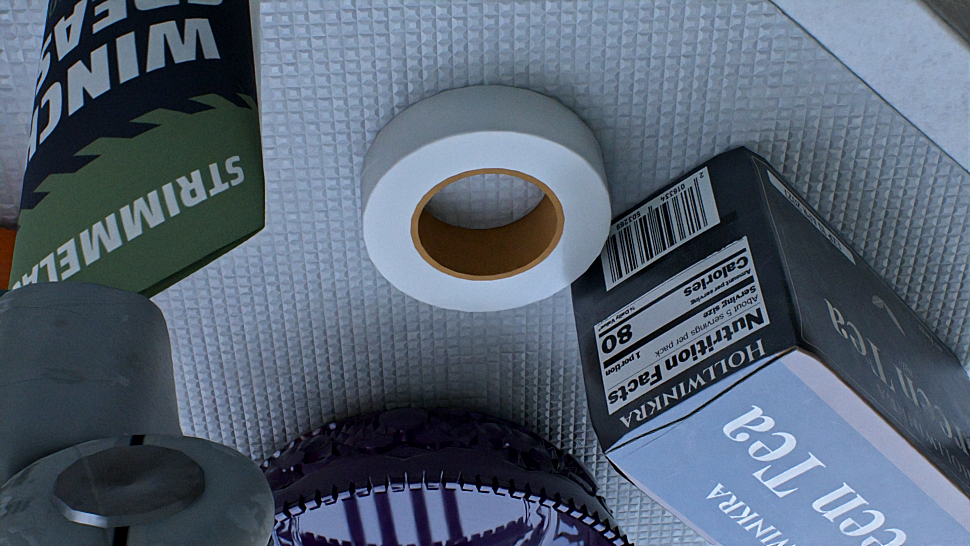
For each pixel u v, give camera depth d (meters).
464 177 0.451
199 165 0.274
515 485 0.499
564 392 0.544
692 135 0.473
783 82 0.462
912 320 0.520
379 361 0.527
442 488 0.562
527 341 0.526
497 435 0.523
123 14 0.300
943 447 0.473
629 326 0.462
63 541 0.087
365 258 0.496
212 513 0.089
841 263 0.486
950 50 0.461
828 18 0.450
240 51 0.292
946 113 0.477
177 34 0.293
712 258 0.455
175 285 0.497
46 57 0.310
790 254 0.450
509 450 0.518
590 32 0.445
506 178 0.479
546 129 0.447
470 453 0.509
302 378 0.530
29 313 0.110
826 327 0.442
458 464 0.501
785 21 0.448
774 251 0.443
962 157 0.489
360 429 0.519
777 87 0.463
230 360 0.522
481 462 0.504
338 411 0.542
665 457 0.448
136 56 0.292
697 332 0.443
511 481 0.499
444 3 0.435
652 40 0.449
